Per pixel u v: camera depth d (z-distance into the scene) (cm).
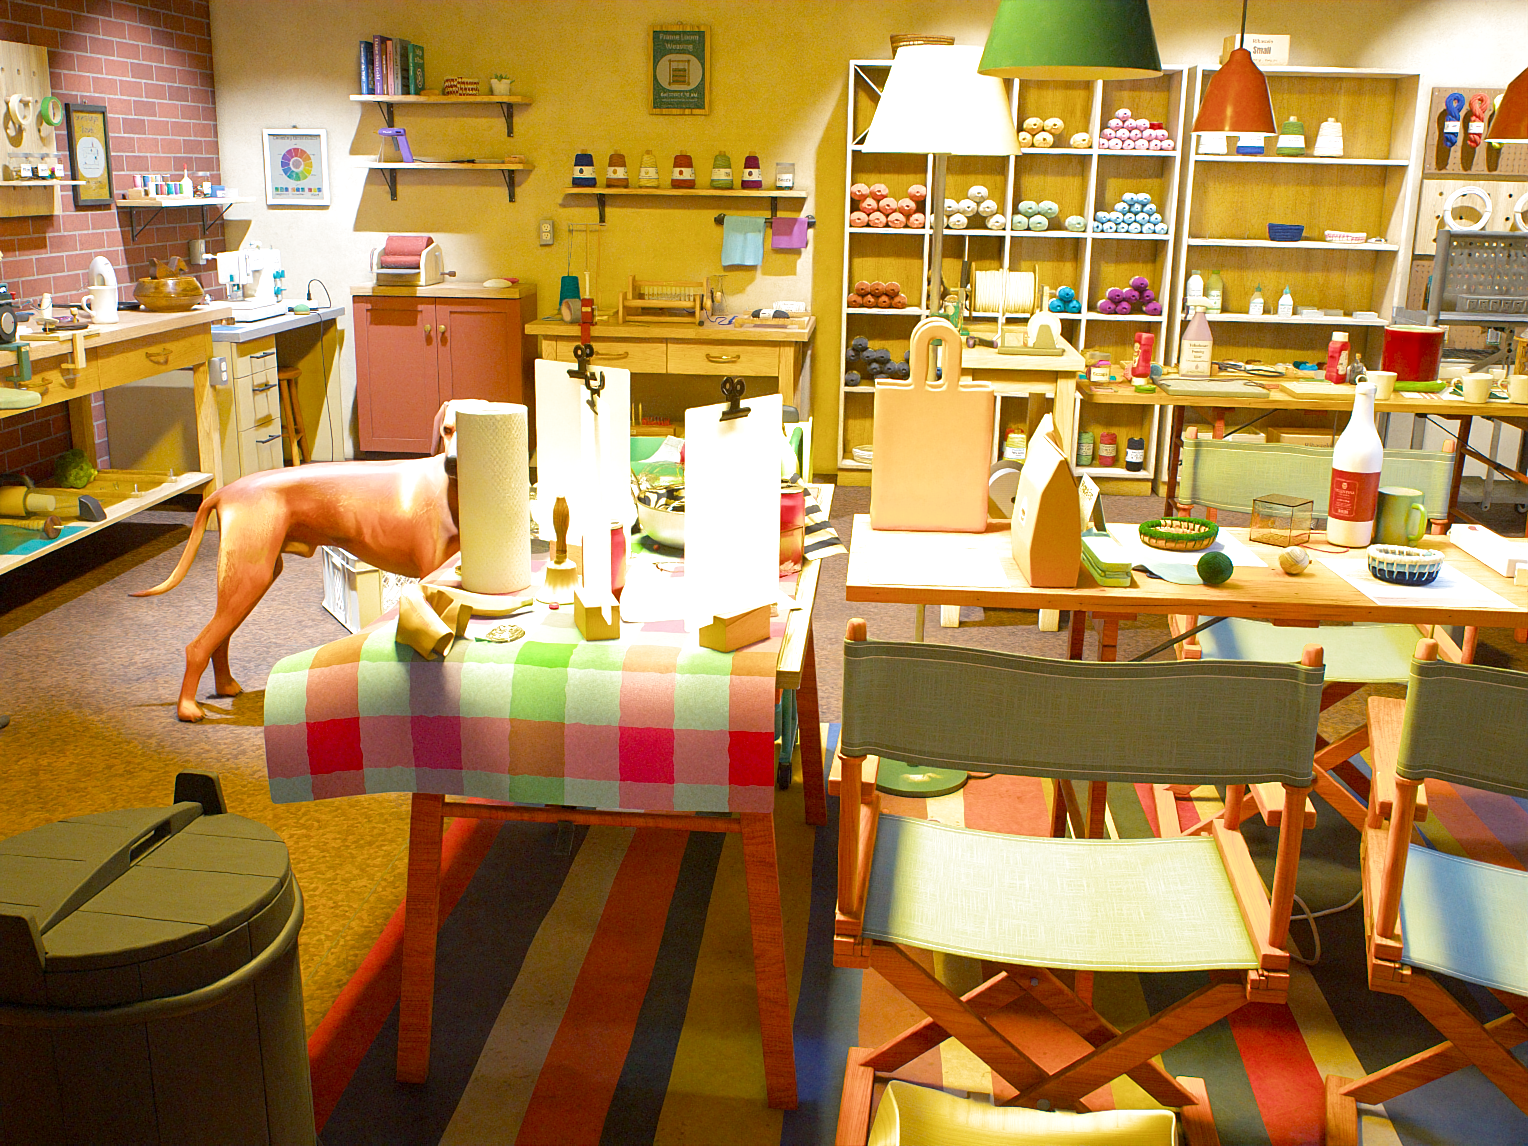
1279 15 626.1
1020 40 204.8
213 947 169.4
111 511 500.1
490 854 304.7
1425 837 318.9
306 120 675.3
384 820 319.7
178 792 199.2
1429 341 461.9
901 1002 252.5
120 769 343.8
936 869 206.2
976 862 209.9
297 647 433.6
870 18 641.7
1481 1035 183.2
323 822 318.2
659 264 678.2
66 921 168.5
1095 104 617.8
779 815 325.7
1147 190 649.1
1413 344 462.8
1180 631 304.3
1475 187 626.4
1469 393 445.6
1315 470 315.7
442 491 374.6
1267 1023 247.4
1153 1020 185.3
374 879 293.1
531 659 197.2
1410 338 462.8
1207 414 466.1
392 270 655.1
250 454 597.5
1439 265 572.0
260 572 370.7
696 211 670.3
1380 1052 239.2
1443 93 625.9
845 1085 224.9
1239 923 190.0
